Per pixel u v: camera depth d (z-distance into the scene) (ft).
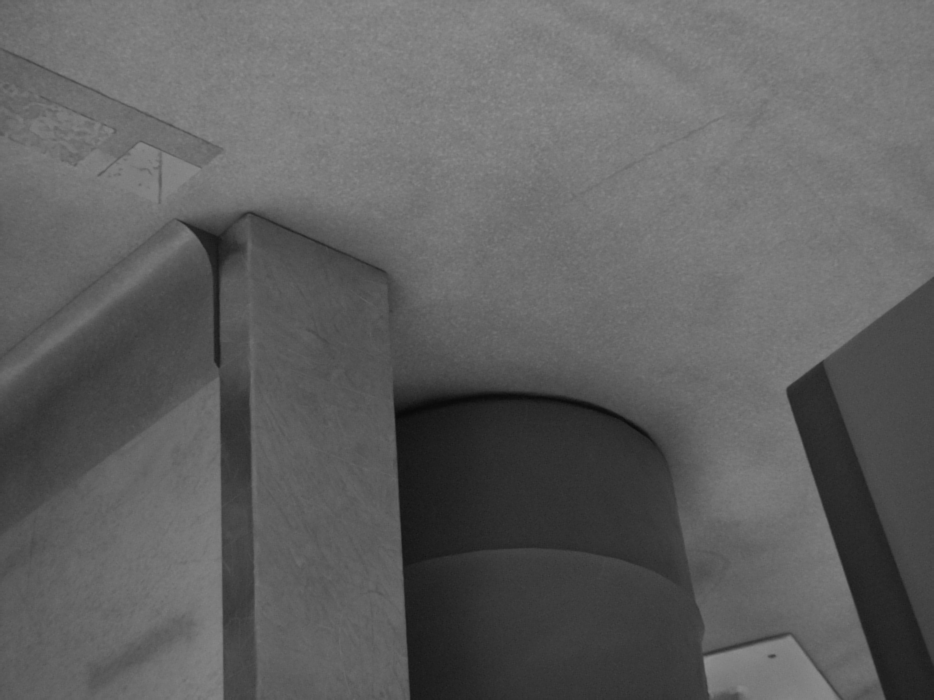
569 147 6.134
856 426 0.285
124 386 6.414
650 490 7.023
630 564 6.764
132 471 6.300
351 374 6.239
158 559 6.083
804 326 6.808
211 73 5.841
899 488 0.267
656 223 6.400
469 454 6.856
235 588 5.778
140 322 6.449
